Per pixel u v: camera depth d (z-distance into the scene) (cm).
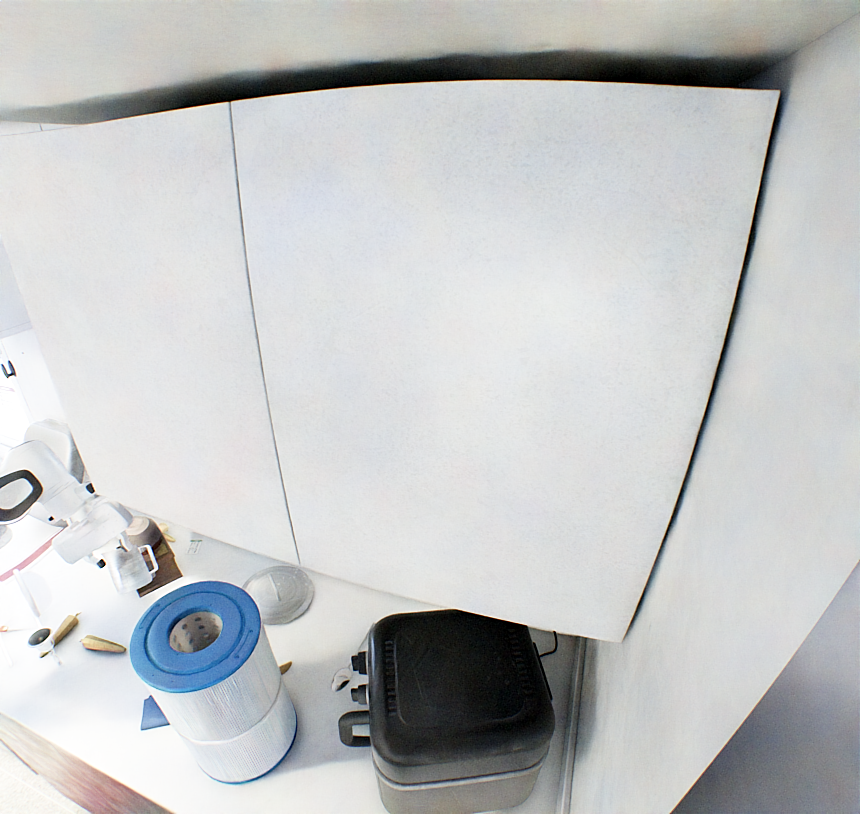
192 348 62.2
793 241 29.3
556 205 40.8
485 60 41.5
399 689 71.9
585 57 37.9
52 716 89.4
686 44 30.9
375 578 71.4
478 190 42.3
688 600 40.8
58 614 112.4
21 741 106.8
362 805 78.3
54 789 145.9
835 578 19.8
